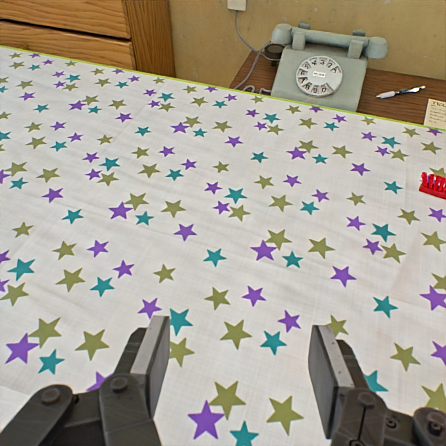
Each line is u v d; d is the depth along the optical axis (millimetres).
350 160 502
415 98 908
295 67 854
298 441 284
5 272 380
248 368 319
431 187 454
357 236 416
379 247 406
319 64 840
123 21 871
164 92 610
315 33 855
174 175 479
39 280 375
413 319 351
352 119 565
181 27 1102
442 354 329
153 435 95
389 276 382
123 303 359
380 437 103
